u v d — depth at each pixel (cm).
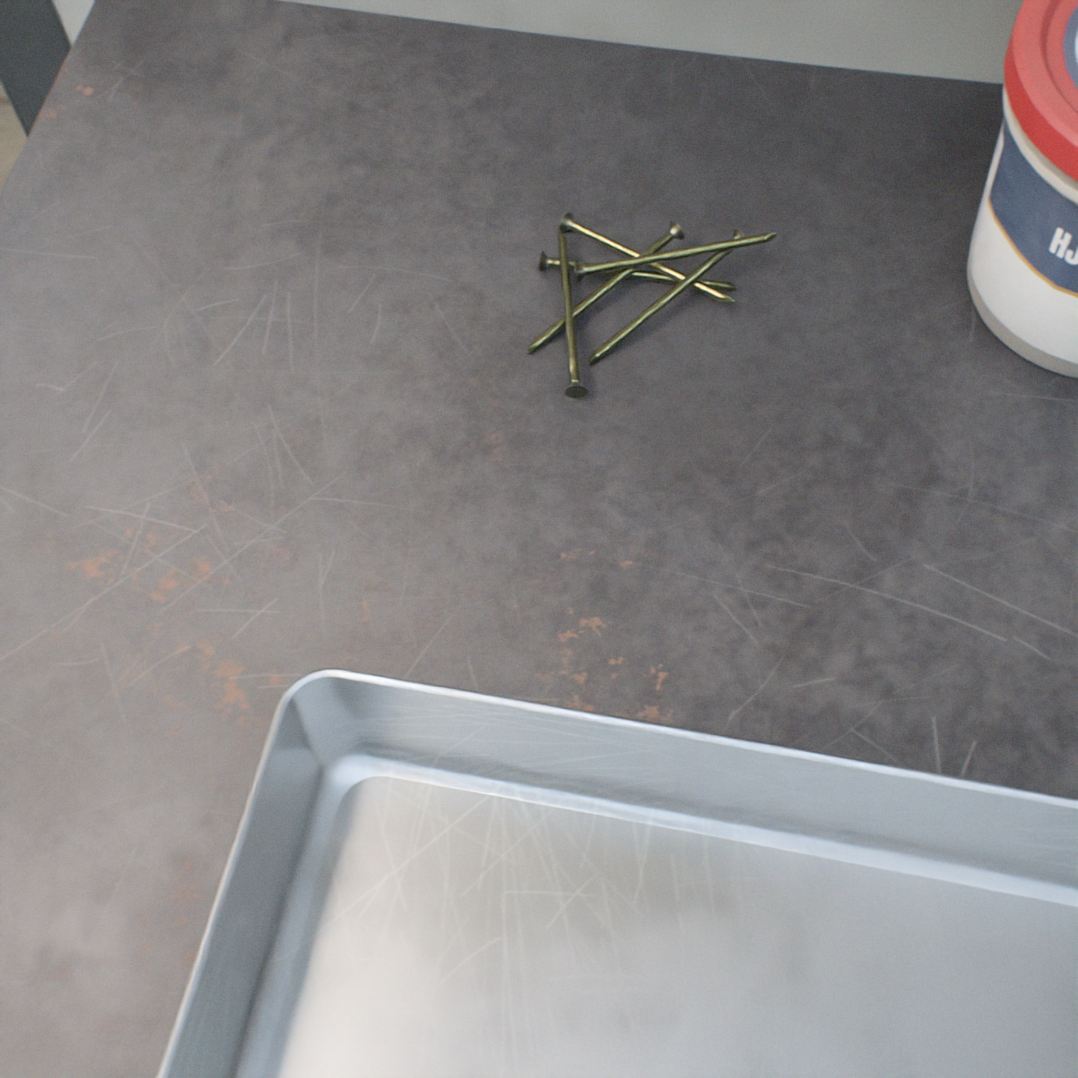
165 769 49.3
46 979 46.0
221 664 51.2
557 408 56.3
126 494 54.9
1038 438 55.0
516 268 59.9
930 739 49.1
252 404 56.8
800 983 44.8
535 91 64.9
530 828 47.5
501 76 65.5
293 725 45.7
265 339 58.4
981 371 56.6
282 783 45.2
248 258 60.5
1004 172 52.3
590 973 45.1
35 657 51.6
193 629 51.9
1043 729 49.2
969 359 56.9
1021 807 43.3
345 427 56.2
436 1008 44.8
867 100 64.0
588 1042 44.1
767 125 63.5
